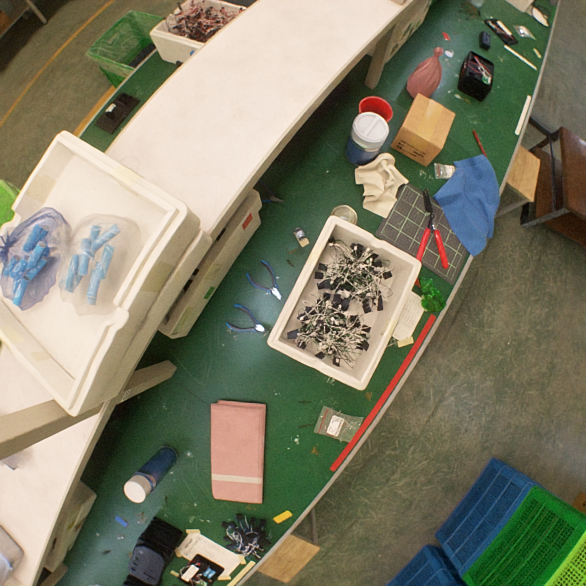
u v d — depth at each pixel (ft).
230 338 2.669
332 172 2.797
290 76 1.639
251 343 2.669
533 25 3.120
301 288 2.220
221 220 1.578
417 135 2.439
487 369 5.122
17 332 1.144
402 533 4.849
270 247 2.734
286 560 3.409
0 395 1.455
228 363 2.652
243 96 1.623
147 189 1.104
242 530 2.522
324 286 2.468
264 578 4.725
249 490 2.493
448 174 2.781
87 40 5.620
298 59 1.652
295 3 1.703
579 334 5.203
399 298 2.250
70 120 5.400
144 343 1.462
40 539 1.370
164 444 2.581
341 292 2.641
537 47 3.066
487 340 5.163
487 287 5.238
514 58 3.013
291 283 2.713
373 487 4.930
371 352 2.293
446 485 4.939
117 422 2.585
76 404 1.063
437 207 2.780
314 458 2.598
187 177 1.578
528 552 2.808
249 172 1.584
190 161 1.586
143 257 1.081
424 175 2.814
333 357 2.472
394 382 2.658
